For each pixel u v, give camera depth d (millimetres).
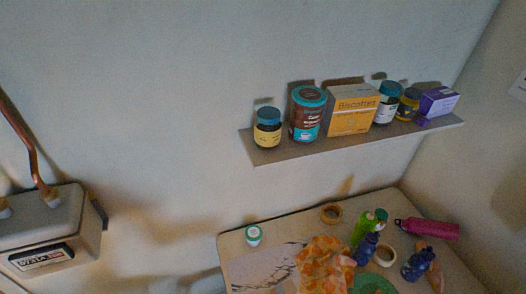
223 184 1034
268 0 654
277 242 1206
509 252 1028
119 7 563
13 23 523
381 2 759
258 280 1081
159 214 1023
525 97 888
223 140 892
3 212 675
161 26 613
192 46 664
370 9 762
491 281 1116
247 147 822
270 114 763
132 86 678
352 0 726
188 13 614
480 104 1024
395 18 809
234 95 795
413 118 989
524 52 869
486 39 964
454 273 1153
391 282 1109
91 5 545
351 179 1327
